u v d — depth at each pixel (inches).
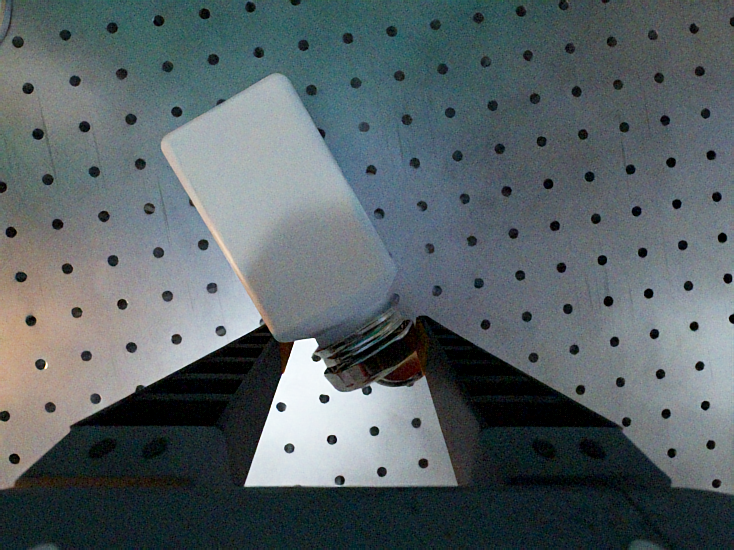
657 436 7.14
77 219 6.48
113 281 6.55
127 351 6.61
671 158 6.99
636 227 6.96
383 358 4.39
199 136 4.35
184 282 6.61
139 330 6.60
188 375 3.41
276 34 6.52
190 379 3.37
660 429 7.14
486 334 6.90
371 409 6.86
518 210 6.84
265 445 6.79
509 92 6.75
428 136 6.71
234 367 3.77
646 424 7.12
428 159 6.73
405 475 6.93
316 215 4.30
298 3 6.73
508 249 6.86
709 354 7.13
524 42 6.73
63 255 6.49
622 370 7.06
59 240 6.48
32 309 6.50
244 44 6.50
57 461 2.28
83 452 2.36
